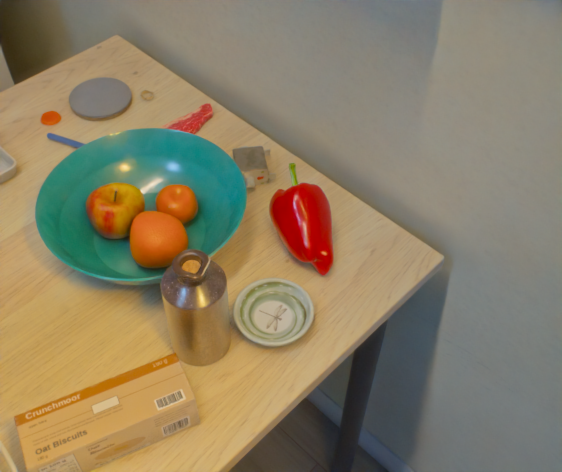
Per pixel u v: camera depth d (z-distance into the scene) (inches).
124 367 31.47
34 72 66.36
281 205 34.48
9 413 30.04
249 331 32.11
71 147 40.71
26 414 27.46
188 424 29.31
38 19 58.69
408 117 33.40
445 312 40.10
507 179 31.10
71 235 34.85
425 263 35.43
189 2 41.32
